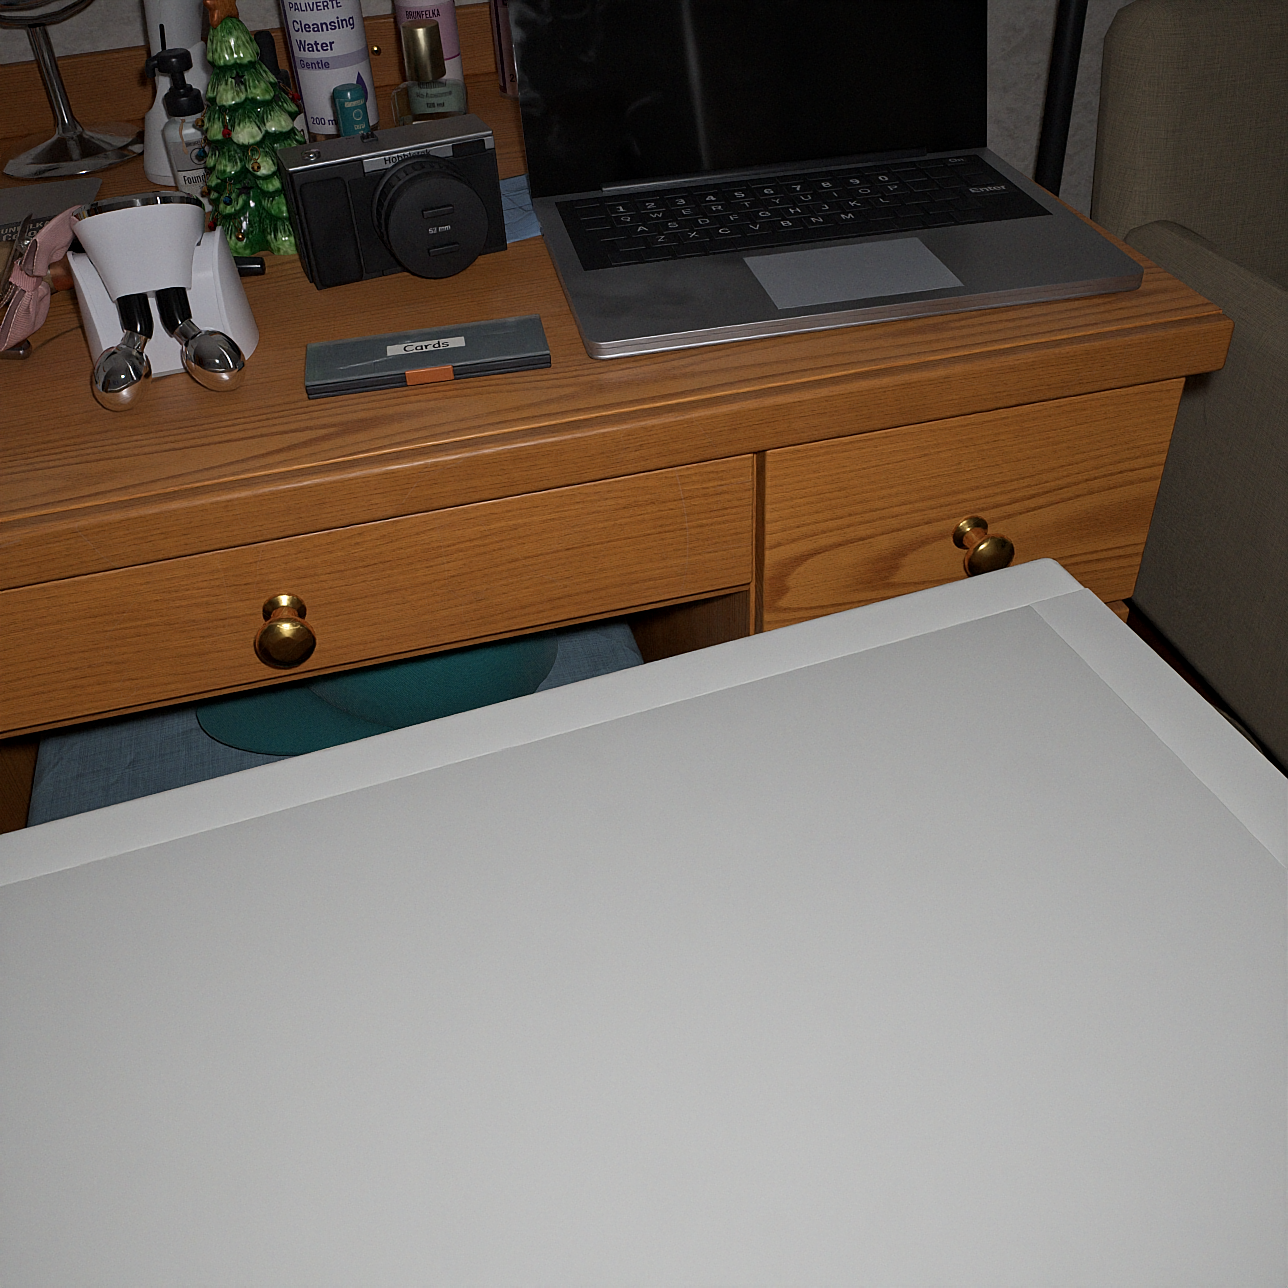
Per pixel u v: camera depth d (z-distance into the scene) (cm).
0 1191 30.2
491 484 60.1
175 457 59.6
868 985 33.7
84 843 39.0
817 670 43.7
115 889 37.5
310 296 73.2
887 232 73.4
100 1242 29.2
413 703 84.2
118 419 62.8
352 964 35.1
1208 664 120.9
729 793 39.4
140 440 61.0
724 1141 30.5
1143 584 129.2
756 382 62.4
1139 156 118.3
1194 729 40.6
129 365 61.2
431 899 36.7
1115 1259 27.8
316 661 65.2
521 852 38.0
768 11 78.4
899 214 75.3
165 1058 33.0
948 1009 33.0
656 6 77.2
